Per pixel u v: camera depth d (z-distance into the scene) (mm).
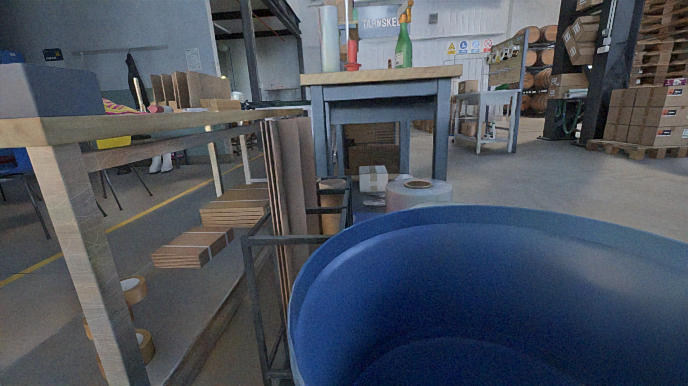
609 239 359
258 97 5683
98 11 4189
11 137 360
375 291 426
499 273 446
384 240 421
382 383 470
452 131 5516
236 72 10648
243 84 10751
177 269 1135
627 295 345
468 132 4765
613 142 3916
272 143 637
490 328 471
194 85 839
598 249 364
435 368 506
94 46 4326
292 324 218
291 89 10472
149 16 4168
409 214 439
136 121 502
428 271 460
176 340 777
